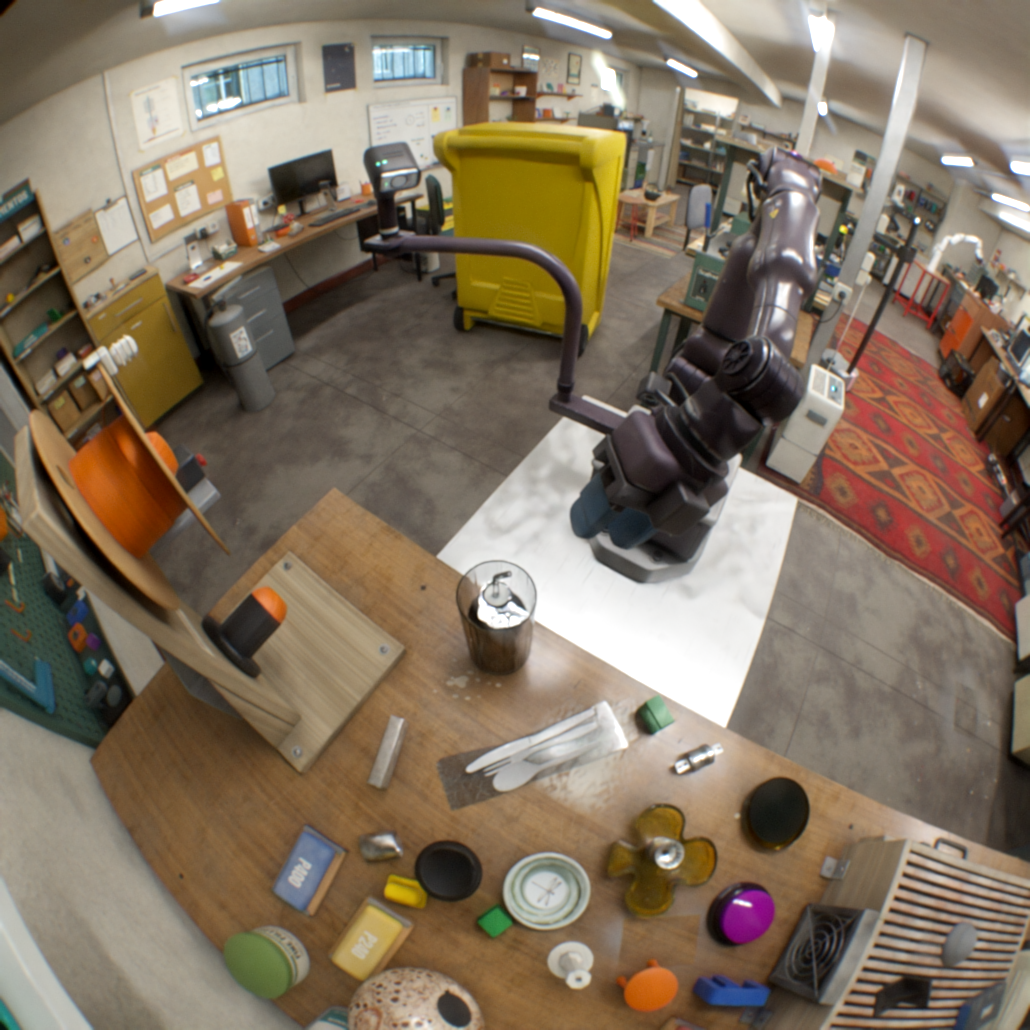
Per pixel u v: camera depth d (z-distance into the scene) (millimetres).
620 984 308
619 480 315
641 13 1200
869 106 2106
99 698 510
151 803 381
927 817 1021
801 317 1749
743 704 1387
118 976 121
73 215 1096
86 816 301
